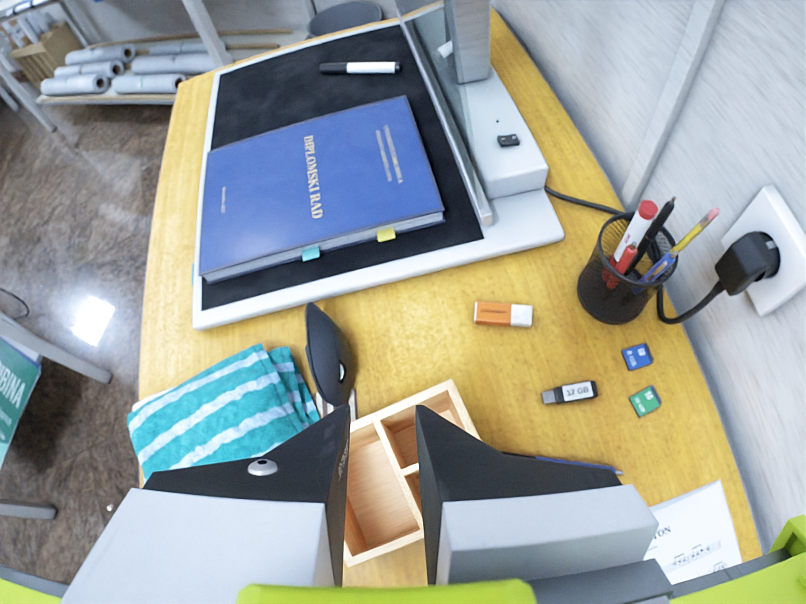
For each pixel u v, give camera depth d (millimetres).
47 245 1660
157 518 62
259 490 75
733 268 304
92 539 1081
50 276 1572
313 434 105
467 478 82
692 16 288
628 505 69
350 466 414
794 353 291
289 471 83
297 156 553
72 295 1505
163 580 51
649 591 60
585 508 69
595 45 484
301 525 65
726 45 277
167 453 382
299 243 490
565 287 480
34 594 50
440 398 369
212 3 1753
